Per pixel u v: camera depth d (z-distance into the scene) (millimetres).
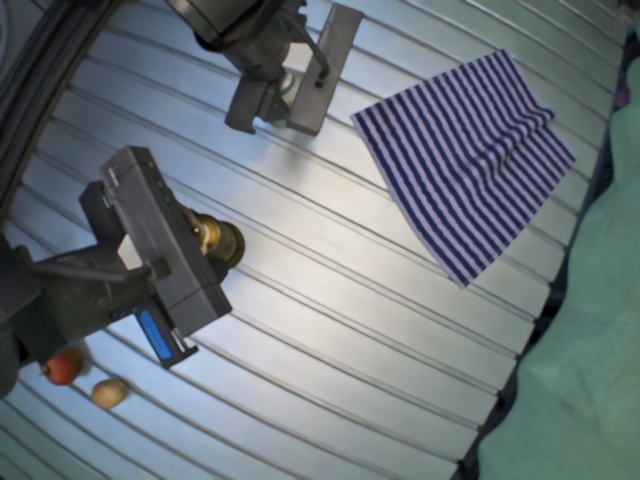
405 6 576
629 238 427
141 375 552
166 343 303
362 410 551
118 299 272
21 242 560
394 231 561
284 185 564
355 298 557
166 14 588
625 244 431
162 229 259
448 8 577
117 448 546
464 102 568
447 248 559
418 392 552
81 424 548
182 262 258
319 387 552
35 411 548
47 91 531
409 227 561
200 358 553
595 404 361
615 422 320
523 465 434
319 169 565
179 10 246
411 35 575
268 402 551
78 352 537
